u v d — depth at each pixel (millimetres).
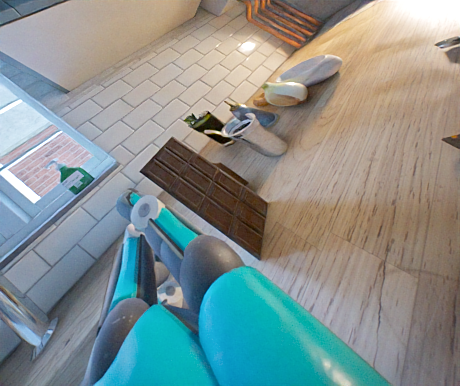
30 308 265
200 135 496
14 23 235
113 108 495
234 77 602
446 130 127
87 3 291
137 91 528
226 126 297
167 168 167
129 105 507
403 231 101
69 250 356
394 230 104
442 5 258
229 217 155
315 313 99
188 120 420
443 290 78
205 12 736
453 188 102
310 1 792
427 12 271
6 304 256
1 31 232
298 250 129
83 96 498
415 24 266
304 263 121
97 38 386
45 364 214
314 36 663
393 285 89
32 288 326
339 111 223
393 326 80
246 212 164
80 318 240
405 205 110
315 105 273
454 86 149
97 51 429
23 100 640
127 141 462
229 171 231
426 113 147
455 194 99
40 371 210
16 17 232
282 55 682
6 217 477
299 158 204
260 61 651
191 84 566
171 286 53
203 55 625
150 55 593
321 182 161
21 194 522
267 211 175
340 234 120
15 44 262
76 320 243
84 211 386
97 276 303
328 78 316
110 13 349
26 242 334
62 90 467
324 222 133
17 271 332
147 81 547
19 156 568
